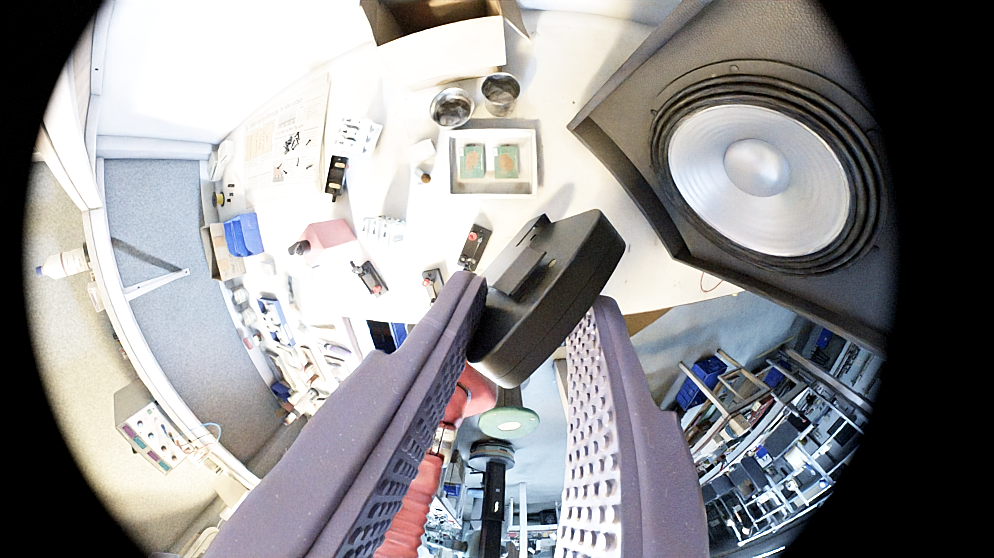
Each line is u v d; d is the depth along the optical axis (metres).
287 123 0.450
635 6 0.189
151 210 0.292
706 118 0.099
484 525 0.899
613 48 0.279
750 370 1.064
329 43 0.322
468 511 3.193
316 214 0.510
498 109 0.343
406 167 0.440
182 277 0.442
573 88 0.335
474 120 0.392
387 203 0.468
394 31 0.277
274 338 0.699
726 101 0.066
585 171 0.381
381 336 1.264
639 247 0.395
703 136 0.123
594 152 0.319
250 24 0.156
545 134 0.376
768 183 0.075
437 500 1.083
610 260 0.051
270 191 0.519
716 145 0.120
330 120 0.435
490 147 0.399
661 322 1.206
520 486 2.090
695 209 0.200
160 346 0.287
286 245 0.561
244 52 0.215
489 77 0.306
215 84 0.246
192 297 0.483
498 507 1.073
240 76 0.279
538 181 0.405
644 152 0.220
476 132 0.377
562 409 1.562
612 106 0.204
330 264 0.541
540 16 0.288
